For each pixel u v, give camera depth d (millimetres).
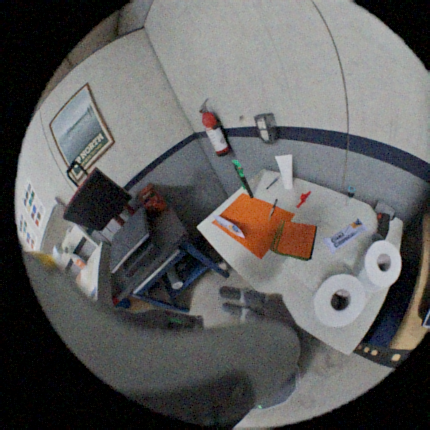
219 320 929
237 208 595
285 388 232
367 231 315
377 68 97
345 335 156
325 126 349
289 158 479
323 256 334
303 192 530
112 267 504
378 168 279
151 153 933
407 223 243
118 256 553
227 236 508
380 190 309
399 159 199
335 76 207
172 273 1107
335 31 89
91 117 460
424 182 139
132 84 575
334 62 175
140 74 570
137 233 636
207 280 1262
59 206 396
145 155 905
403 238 267
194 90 666
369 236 302
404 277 210
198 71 515
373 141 248
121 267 676
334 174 442
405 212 241
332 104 279
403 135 153
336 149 372
